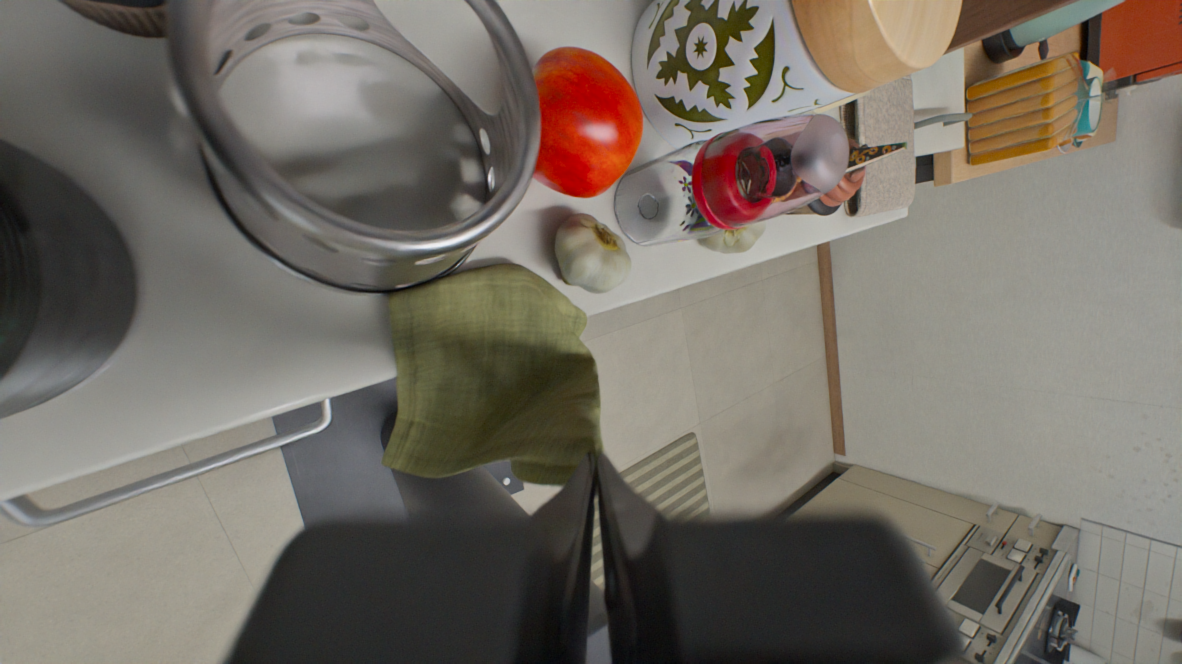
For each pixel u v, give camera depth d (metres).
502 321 0.234
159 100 0.164
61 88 0.151
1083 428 1.369
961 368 1.598
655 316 1.458
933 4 0.194
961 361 1.591
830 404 2.091
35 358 0.113
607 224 0.276
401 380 0.226
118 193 0.161
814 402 2.021
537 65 0.191
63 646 0.788
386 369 0.216
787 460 1.953
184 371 0.176
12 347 0.102
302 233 0.125
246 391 0.187
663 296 1.467
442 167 0.220
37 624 0.768
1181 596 1.297
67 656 0.792
